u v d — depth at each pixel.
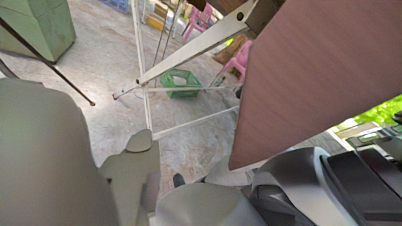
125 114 0.820
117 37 1.351
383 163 0.097
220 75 2.467
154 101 1.038
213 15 4.663
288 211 0.118
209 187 0.161
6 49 0.642
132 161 0.054
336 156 0.130
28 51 0.672
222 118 1.454
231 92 2.183
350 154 0.120
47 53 0.702
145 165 0.052
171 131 0.599
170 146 0.848
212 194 0.141
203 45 0.185
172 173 0.739
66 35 0.832
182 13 4.823
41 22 0.613
